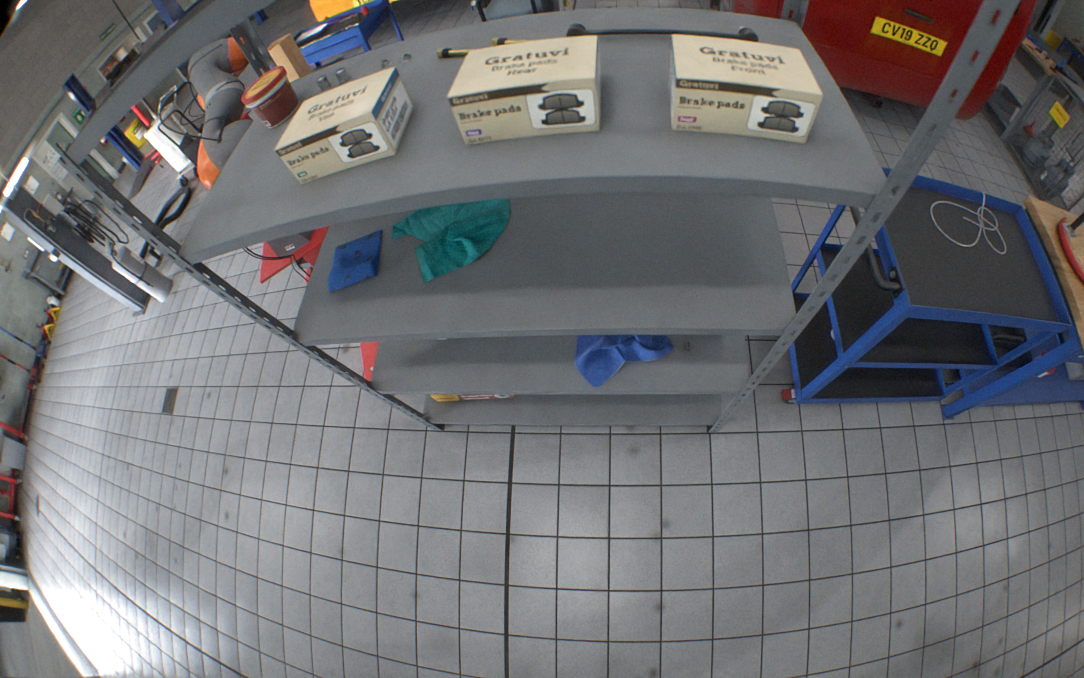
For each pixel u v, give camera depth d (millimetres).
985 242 896
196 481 1611
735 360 1162
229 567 1462
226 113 687
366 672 1333
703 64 385
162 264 2235
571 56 398
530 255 849
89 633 1150
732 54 394
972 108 1768
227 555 1482
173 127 2022
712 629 1385
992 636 1228
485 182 433
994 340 1415
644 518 1531
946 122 287
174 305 2048
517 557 1498
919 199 942
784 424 1621
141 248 2395
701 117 427
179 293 2080
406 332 805
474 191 441
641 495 1559
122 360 1946
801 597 1400
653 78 490
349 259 866
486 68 400
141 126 3382
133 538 1477
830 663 1299
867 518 1478
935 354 1166
